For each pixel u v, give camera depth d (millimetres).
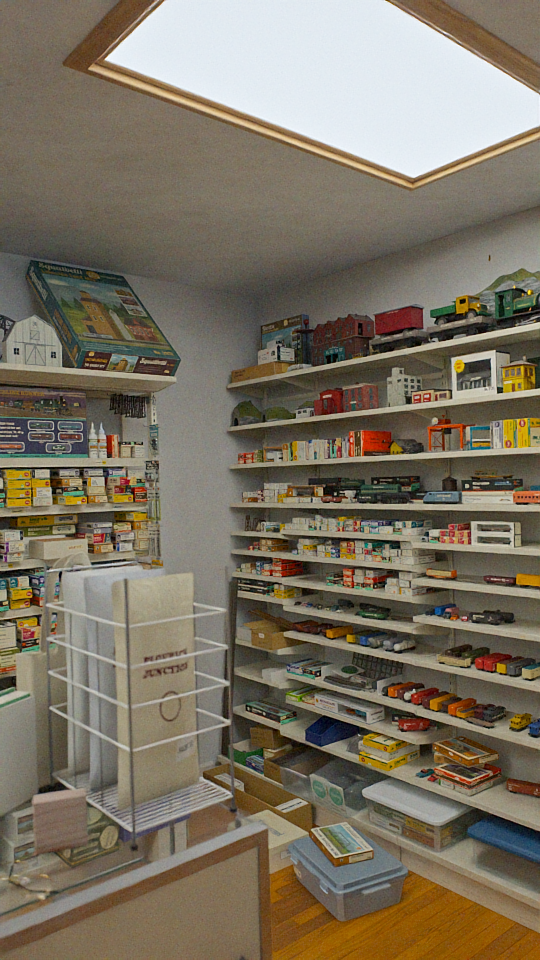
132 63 1799
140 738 1333
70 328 2949
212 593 3932
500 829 2689
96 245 3180
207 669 3902
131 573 1482
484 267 3033
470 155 2363
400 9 1608
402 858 2944
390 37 1719
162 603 1380
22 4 1564
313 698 3526
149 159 2349
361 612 3282
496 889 2586
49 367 2832
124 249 3246
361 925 2561
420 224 3025
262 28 1672
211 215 2862
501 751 3016
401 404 3077
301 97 1985
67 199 2658
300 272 3685
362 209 2840
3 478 2957
